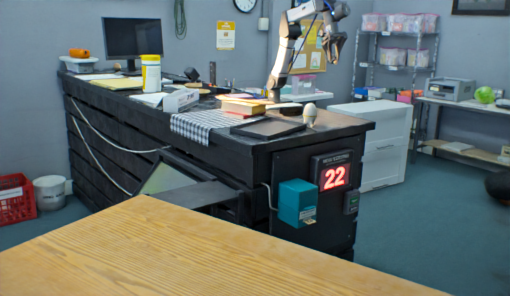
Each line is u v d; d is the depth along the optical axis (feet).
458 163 15.914
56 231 3.454
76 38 11.447
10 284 2.760
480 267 9.081
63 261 3.034
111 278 2.850
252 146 4.988
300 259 3.134
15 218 10.425
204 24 13.670
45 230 10.174
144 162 7.810
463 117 15.717
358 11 17.556
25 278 2.827
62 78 10.915
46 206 11.100
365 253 9.518
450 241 10.144
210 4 13.635
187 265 3.022
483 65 14.898
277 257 3.153
